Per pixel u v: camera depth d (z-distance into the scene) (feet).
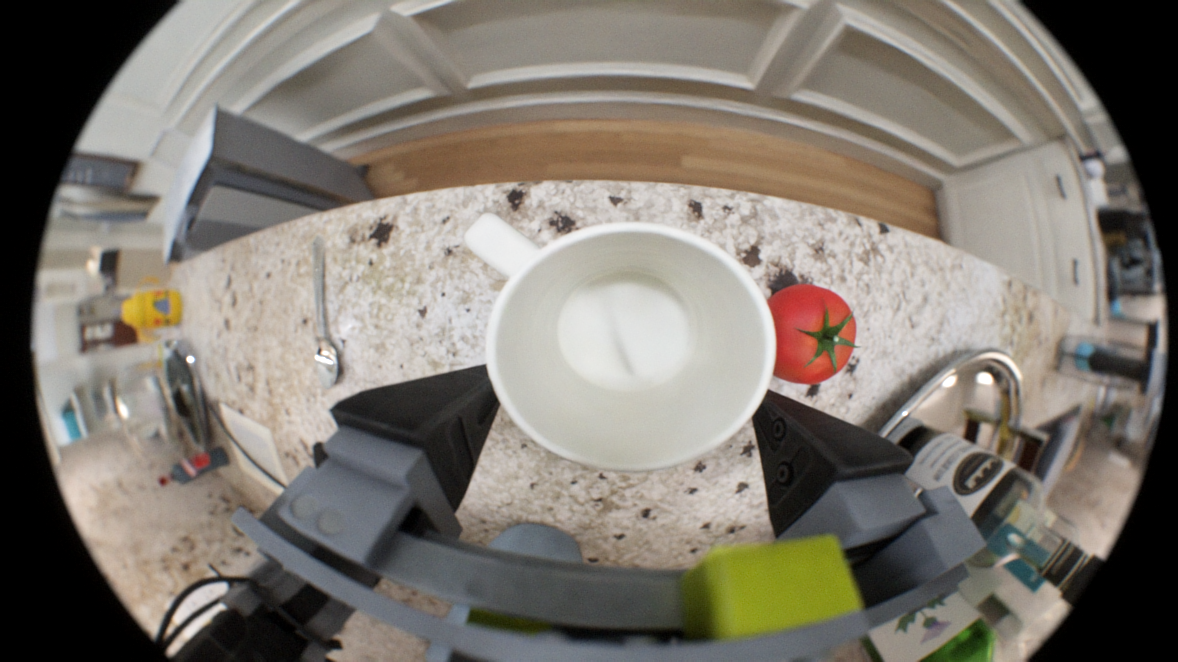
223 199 1.091
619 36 1.735
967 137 1.362
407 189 3.560
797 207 0.513
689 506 0.605
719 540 0.614
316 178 2.211
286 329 0.638
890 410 0.544
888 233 0.496
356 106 2.297
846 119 2.271
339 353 0.626
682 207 0.532
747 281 0.256
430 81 2.155
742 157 3.210
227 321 0.673
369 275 0.594
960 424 0.513
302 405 0.664
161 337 0.829
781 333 0.416
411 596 0.714
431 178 3.519
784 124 2.762
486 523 0.653
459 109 2.889
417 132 3.264
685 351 0.532
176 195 0.853
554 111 3.101
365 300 0.602
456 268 0.577
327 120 2.371
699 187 0.532
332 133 2.732
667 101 2.760
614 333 0.545
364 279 0.596
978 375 0.491
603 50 1.959
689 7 1.247
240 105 1.159
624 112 3.095
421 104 2.642
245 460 0.769
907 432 0.533
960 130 1.341
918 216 3.019
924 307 0.506
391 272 0.589
